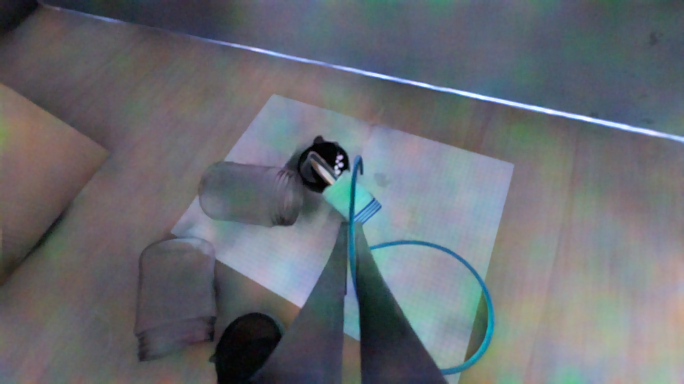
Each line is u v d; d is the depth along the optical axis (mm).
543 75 259
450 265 232
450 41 269
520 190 254
